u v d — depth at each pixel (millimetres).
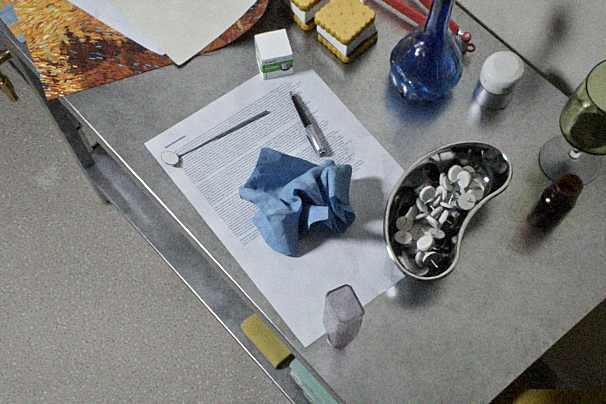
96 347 1783
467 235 944
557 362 1622
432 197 935
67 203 1927
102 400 1736
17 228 1901
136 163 986
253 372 1757
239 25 1058
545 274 923
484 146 931
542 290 915
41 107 2033
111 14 1071
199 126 1005
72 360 1772
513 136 996
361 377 876
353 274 924
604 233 943
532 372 1746
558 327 897
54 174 1958
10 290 1839
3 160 1973
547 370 1684
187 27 1062
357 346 890
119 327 1802
